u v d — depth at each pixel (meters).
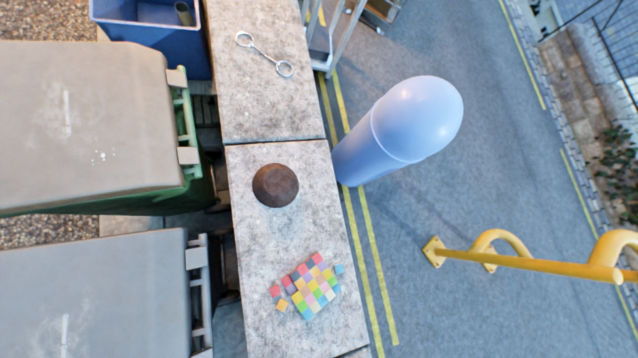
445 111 0.939
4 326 0.442
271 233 0.715
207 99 1.590
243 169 0.735
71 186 0.521
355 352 0.717
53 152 0.527
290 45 0.903
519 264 1.323
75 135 0.546
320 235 0.759
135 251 0.526
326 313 0.708
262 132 0.785
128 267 0.515
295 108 0.845
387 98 1.076
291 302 0.686
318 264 0.716
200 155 1.149
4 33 1.433
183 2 1.156
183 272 0.574
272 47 0.876
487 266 2.098
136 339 0.490
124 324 0.491
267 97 0.821
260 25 0.883
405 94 0.992
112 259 0.511
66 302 0.474
